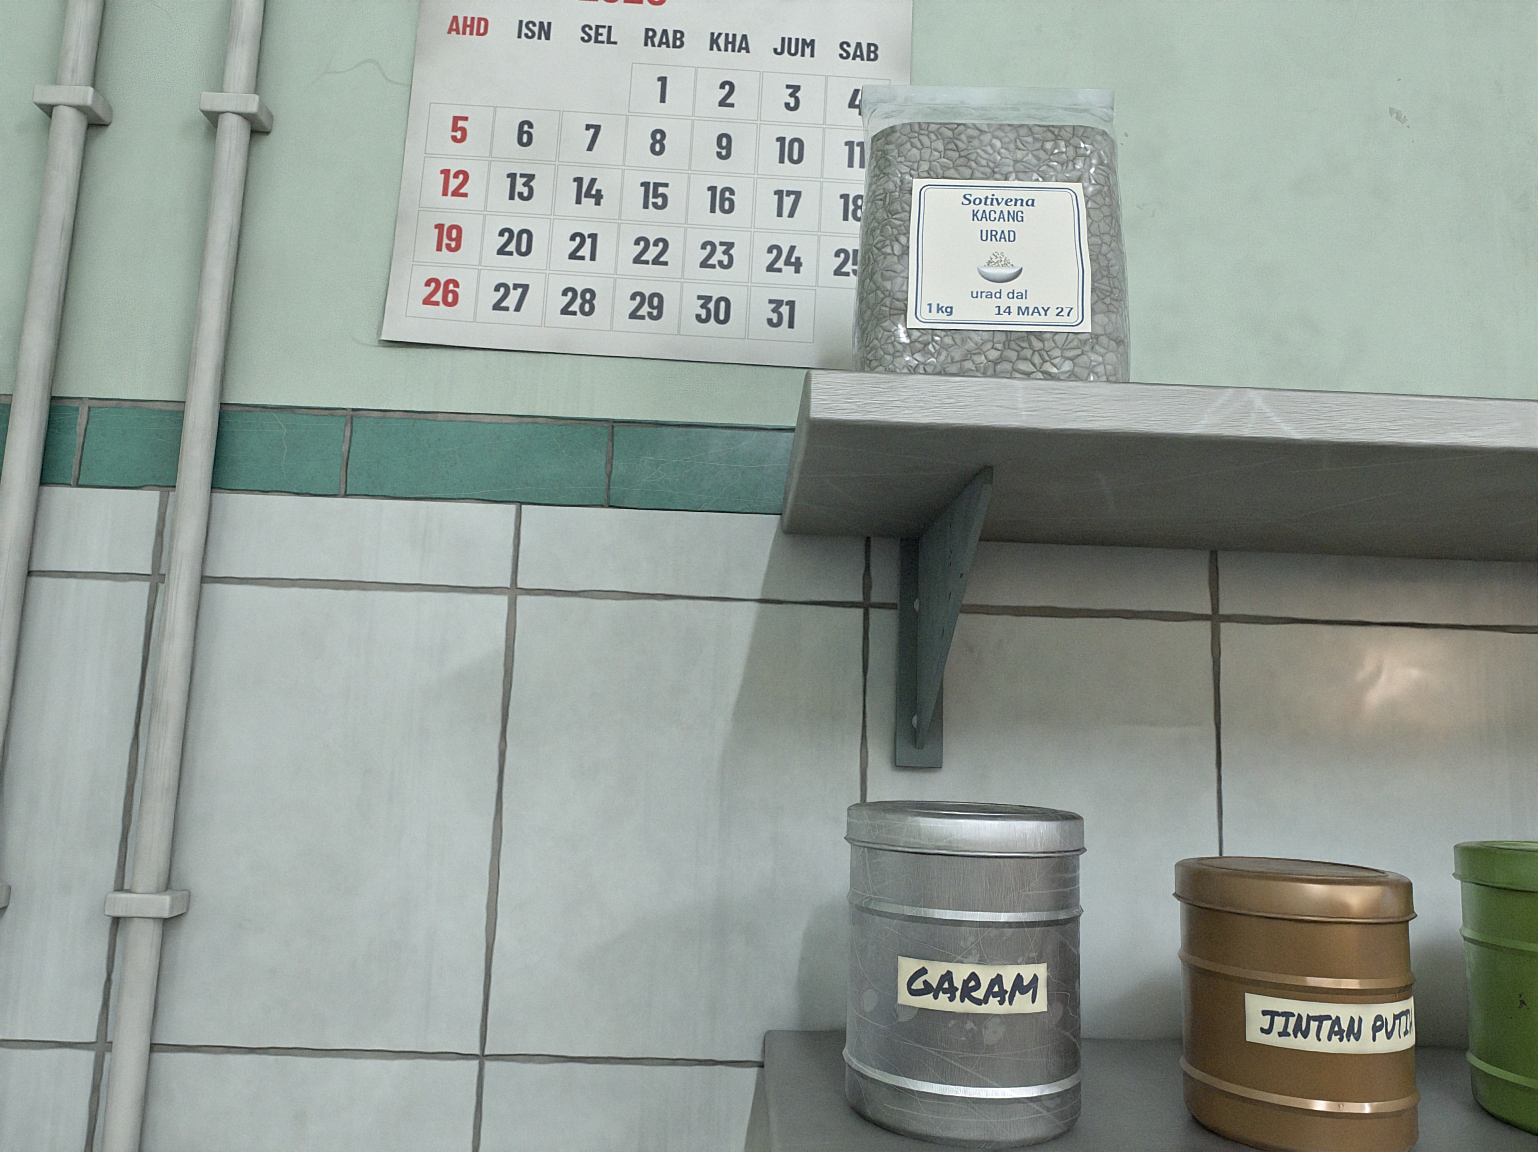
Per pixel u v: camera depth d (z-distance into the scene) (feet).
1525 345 2.136
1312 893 1.381
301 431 2.037
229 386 2.046
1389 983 1.378
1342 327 2.130
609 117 2.142
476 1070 1.887
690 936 1.929
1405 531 1.815
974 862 1.397
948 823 1.404
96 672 1.964
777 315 2.094
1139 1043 1.879
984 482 1.482
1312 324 2.129
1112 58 2.198
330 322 2.070
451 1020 1.897
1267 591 2.050
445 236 2.095
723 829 1.958
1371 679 2.032
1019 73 2.187
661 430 2.058
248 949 1.904
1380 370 2.120
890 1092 1.399
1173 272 2.136
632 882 1.940
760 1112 1.891
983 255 1.591
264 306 2.071
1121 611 2.036
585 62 2.157
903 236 1.600
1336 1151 1.339
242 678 1.970
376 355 2.064
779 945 1.932
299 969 1.902
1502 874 1.528
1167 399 1.335
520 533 2.023
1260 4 2.225
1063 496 1.650
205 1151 1.855
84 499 2.008
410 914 1.920
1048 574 2.042
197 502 1.954
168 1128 1.858
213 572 1.996
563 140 2.131
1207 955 1.464
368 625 1.991
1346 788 2.001
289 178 2.109
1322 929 1.378
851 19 2.189
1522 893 1.507
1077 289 1.579
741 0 2.186
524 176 2.118
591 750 1.970
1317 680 2.029
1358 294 2.141
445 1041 1.892
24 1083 1.862
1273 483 1.530
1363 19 2.227
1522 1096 1.483
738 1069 1.900
